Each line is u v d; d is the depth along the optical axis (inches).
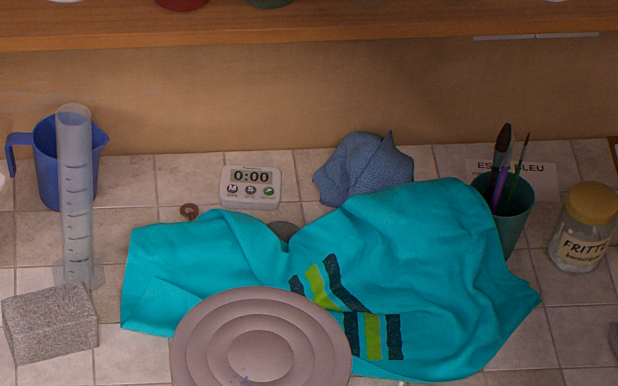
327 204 85.47
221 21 70.22
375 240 81.41
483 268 81.36
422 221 79.17
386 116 86.81
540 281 82.46
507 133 77.06
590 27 70.55
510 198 81.06
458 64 83.83
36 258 83.77
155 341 80.39
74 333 78.50
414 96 85.64
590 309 81.32
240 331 75.24
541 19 70.10
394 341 80.12
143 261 80.55
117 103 85.20
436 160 87.74
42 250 84.10
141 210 85.72
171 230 81.34
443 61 83.61
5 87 83.91
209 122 86.65
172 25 70.10
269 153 88.17
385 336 80.31
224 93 84.90
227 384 73.39
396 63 83.60
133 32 69.85
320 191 86.06
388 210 79.78
